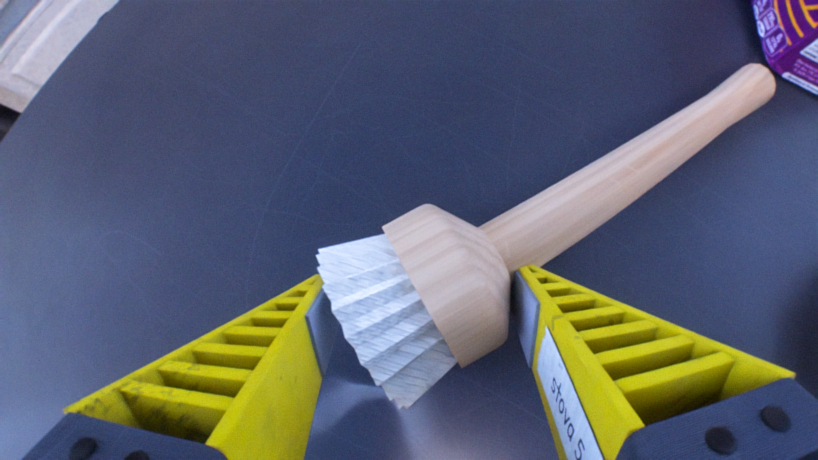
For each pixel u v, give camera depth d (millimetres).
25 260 149
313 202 139
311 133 145
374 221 136
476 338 84
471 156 138
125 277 140
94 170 154
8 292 146
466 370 123
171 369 53
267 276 135
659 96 138
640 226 128
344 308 80
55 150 162
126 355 132
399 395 86
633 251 127
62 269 144
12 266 149
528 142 137
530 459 115
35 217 154
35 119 171
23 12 208
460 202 135
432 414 121
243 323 74
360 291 85
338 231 136
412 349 83
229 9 166
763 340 113
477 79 144
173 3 174
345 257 94
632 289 124
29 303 143
